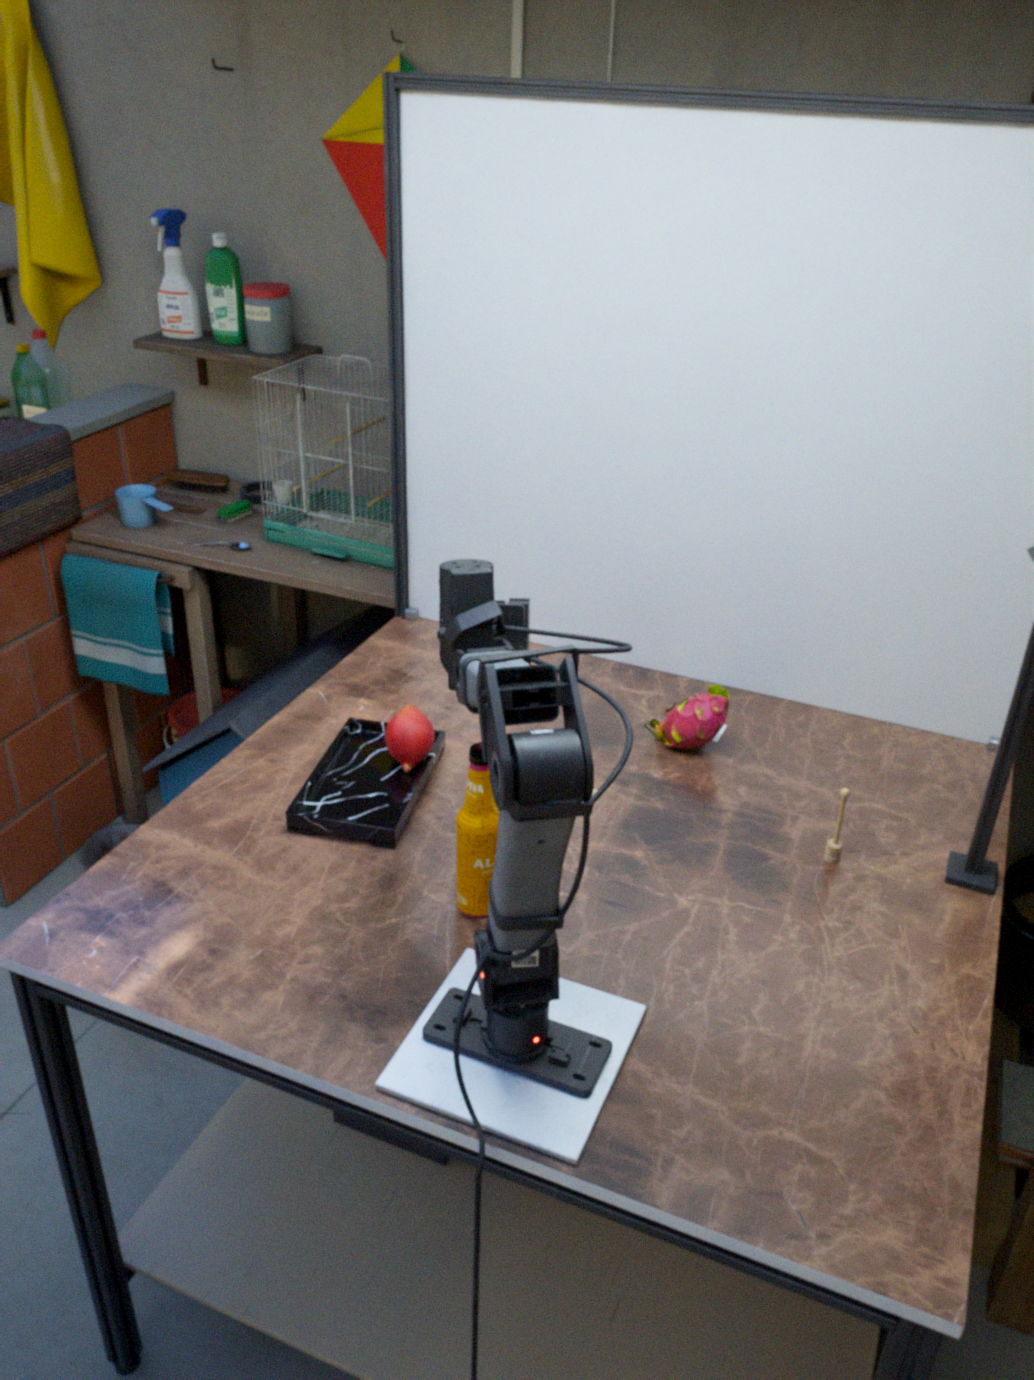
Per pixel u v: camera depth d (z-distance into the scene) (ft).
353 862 4.784
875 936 4.488
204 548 7.891
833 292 5.095
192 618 8.097
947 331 4.983
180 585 7.856
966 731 5.771
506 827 3.287
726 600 5.971
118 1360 5.539
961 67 5.905
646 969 4.288
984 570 5.378
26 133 8.058
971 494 5.248
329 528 8.190
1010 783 5.458
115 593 7.907
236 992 4.120
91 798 9.140
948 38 5.870
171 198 8.220
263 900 4.558
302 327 8.289
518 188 5.441
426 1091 3.727
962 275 4.863
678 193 5.166
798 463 5.500
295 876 4.693
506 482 6.172
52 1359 5.665
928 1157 3.600
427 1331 5.075
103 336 8.996
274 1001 4.088
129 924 4.412
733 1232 3.351
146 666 8.094
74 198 8.342
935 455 5.234
